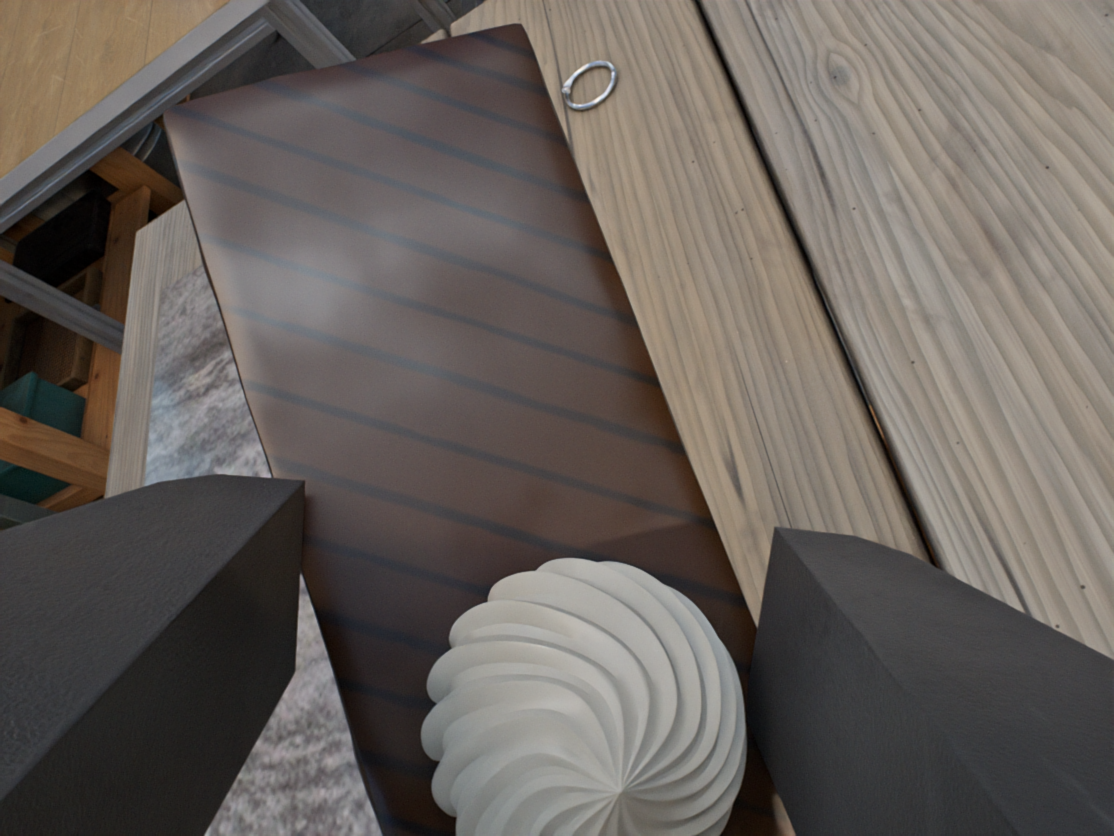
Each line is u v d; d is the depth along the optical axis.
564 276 0.118
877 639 0.077
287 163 0.115
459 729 0.091
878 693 0.073
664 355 0.367
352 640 0.104
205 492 0.096
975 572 0.275
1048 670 0.075
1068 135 0.316
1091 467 0.270
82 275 1.940
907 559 0.100
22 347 2.008
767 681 0.103
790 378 0.333
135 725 0.061
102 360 1.811
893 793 0.068
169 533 0.083
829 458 0.313
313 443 0.108
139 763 0.063
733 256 0.369
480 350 0.114
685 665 0.091
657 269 0.387
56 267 1.977
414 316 0.114
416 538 0.108
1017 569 0.269
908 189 0.340
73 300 1.417
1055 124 0.320
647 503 0.113
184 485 0.098
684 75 0.426
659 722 0.086
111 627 0.064
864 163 0.354
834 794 0.080
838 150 0.363
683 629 0.096
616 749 0.082
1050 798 0.056
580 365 0.116
